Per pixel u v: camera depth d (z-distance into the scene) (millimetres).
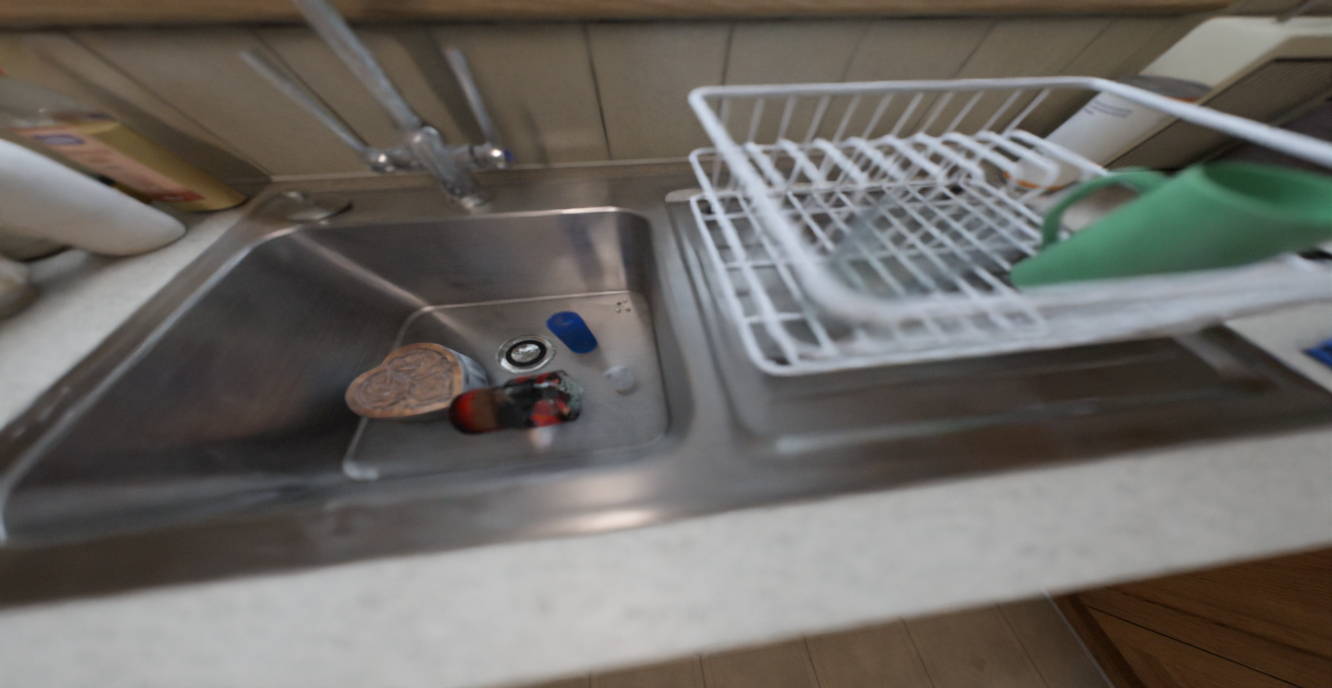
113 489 187
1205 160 333
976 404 194
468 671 121
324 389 313
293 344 295
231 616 130
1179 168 341
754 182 136
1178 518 154
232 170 336
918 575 140
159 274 256
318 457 295
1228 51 251
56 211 228
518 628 128
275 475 259
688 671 699
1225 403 189
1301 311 239
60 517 165
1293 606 433
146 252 273
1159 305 126
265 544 143
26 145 292
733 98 324
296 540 144
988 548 146
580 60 278
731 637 127
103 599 133
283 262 299
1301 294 135
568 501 155
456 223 312
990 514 154
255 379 263
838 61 302
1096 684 691
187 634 127
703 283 259
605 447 327
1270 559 445
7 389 192
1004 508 156
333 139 318
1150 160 327
